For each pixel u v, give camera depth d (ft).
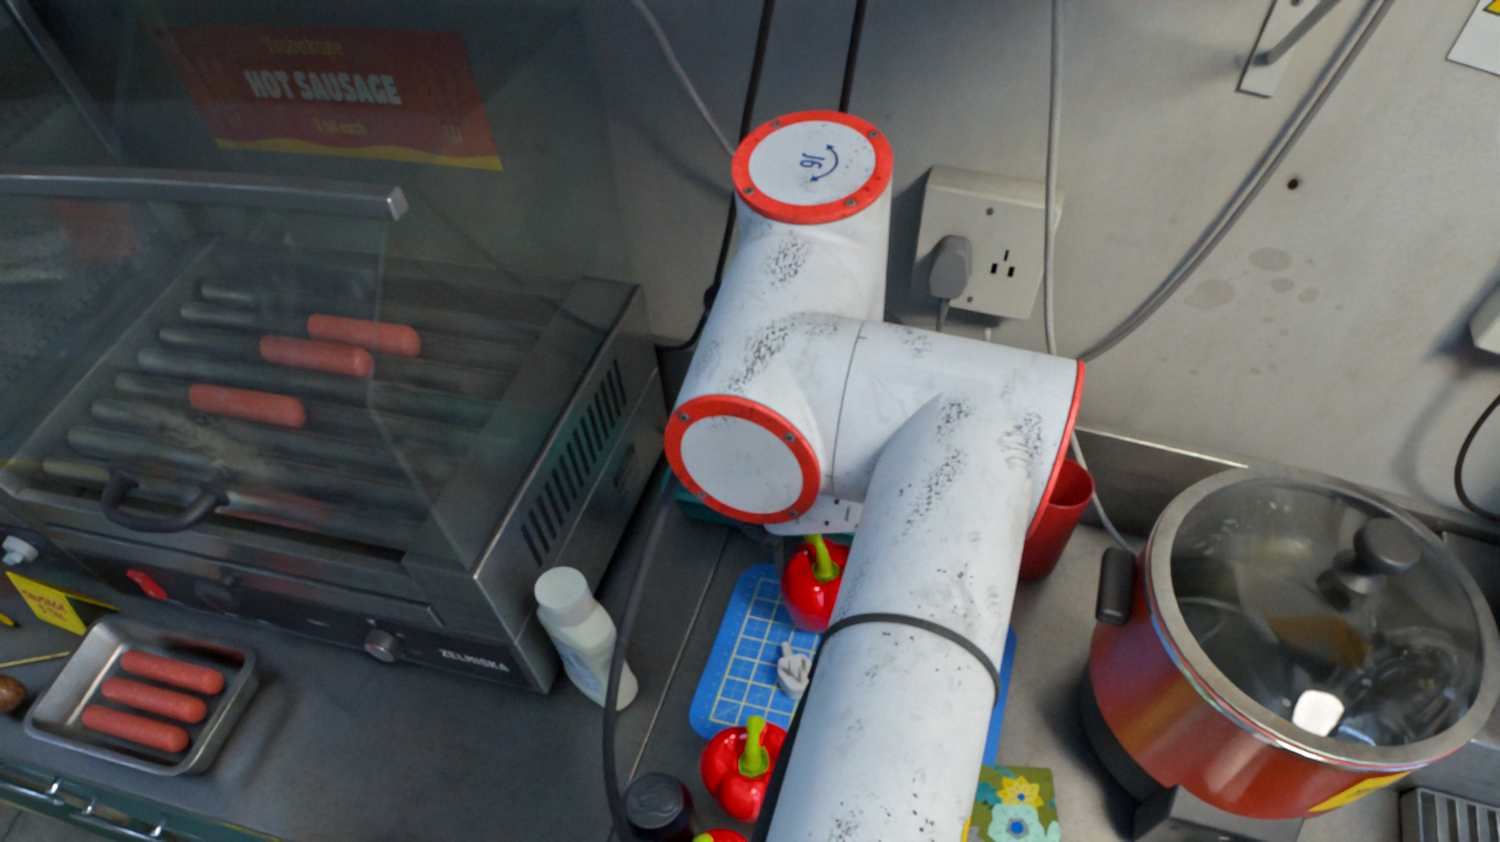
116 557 1.978
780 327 0.949
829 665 0.848
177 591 2.080
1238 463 2.024
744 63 1.526
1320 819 2.000
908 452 0.911
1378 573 1.390
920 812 0.747
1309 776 1.474
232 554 1.778
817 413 0.965
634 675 2.171
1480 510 1.916
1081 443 2.114
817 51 1.472
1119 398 2.037
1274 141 1.386
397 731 2.102
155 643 2.183
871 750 0.760
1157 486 2.173
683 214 1.884
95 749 1.957
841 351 0.937
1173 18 1.256
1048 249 1.344
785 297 0.961
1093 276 1.753
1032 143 1.527
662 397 2.320
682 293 2.105
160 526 1.524
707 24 1.472
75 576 2.333
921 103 1.514
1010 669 2.167
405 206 1.110
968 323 1.961
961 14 1.348
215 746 2.040
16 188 1.177
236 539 1.718
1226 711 1.441
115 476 1.573
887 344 0.934
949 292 1.739
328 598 1.845
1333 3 0.997
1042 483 0.954
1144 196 1.558
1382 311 1.613
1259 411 1.943
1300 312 1.678
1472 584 1.548
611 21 1.505
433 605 1.756
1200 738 1.559
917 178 1.659
